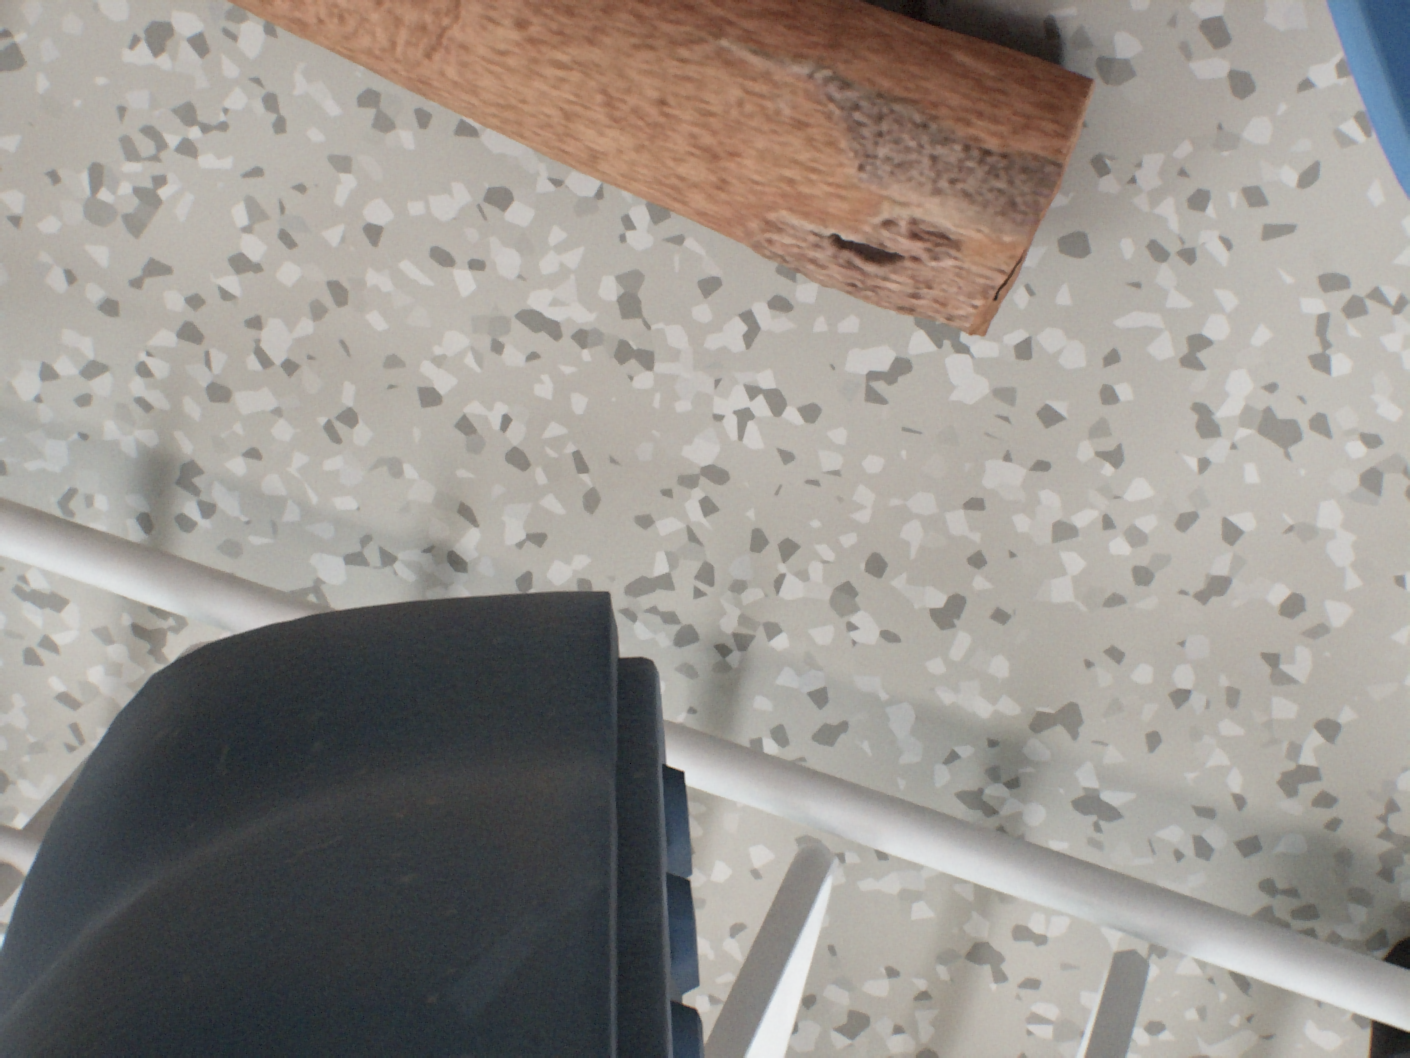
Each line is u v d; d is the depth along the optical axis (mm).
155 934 92
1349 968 318
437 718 105
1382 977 317
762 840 357
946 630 340
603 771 100
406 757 103
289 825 97
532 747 103
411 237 335
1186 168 311
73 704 373
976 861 322
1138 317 319
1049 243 318
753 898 361
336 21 307
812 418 333
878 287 303
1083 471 328
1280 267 313
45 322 351
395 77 310
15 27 336
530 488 345
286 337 344
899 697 345
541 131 306
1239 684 334
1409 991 317
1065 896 321
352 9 305
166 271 345
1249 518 325
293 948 88
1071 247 318
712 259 328
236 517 356
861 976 362
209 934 91
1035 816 347
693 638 348
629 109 300
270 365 346
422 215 334
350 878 92
